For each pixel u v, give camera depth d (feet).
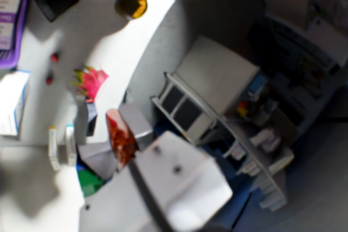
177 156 0.302
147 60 4.732
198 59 5.023
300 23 3.569
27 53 0.621
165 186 0.249
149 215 0.205
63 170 1.570
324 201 1.682
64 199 1.278
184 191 0.232
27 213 0.755
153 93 6.215
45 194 1.129
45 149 1.568
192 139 5.240
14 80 0.559
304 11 2.655
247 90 3.778
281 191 2.848
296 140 9.400
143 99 6.142
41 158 1.425
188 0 3.518
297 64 7.380
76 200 1.385
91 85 1.010
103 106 1.603
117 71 1.374
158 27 3.912
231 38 6.019
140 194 0.258
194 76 5.176
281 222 2.751
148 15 1.068
